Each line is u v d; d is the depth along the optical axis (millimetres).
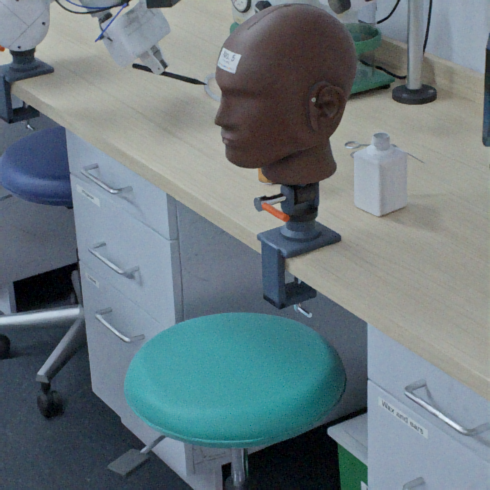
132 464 2147
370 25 2638
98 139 2493
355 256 2034
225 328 2345
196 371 2228
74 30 3020
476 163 2313
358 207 2174
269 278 2082
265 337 2314
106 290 2755
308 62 1890
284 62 1878
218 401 2150
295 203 2042
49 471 2893
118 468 2139
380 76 2632
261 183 2274
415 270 1989
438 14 2627
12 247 3390
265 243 2063
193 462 2685
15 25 2314
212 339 2314
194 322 2368
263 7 2631
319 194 2059
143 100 2629
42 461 2926
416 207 2172
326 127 1931
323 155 1993
